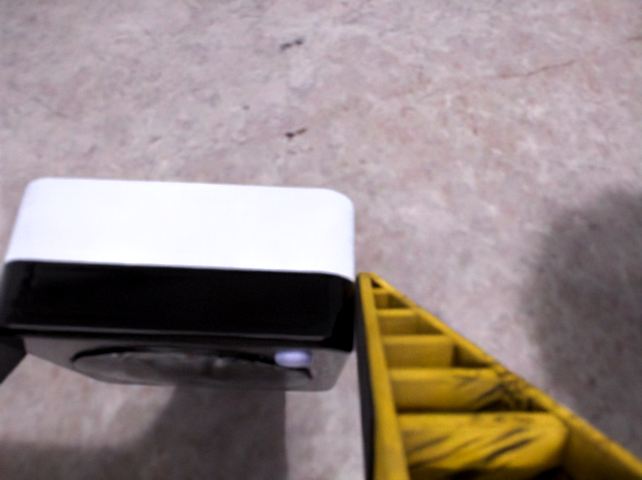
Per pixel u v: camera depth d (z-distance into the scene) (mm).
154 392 185
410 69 248
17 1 258
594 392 190
